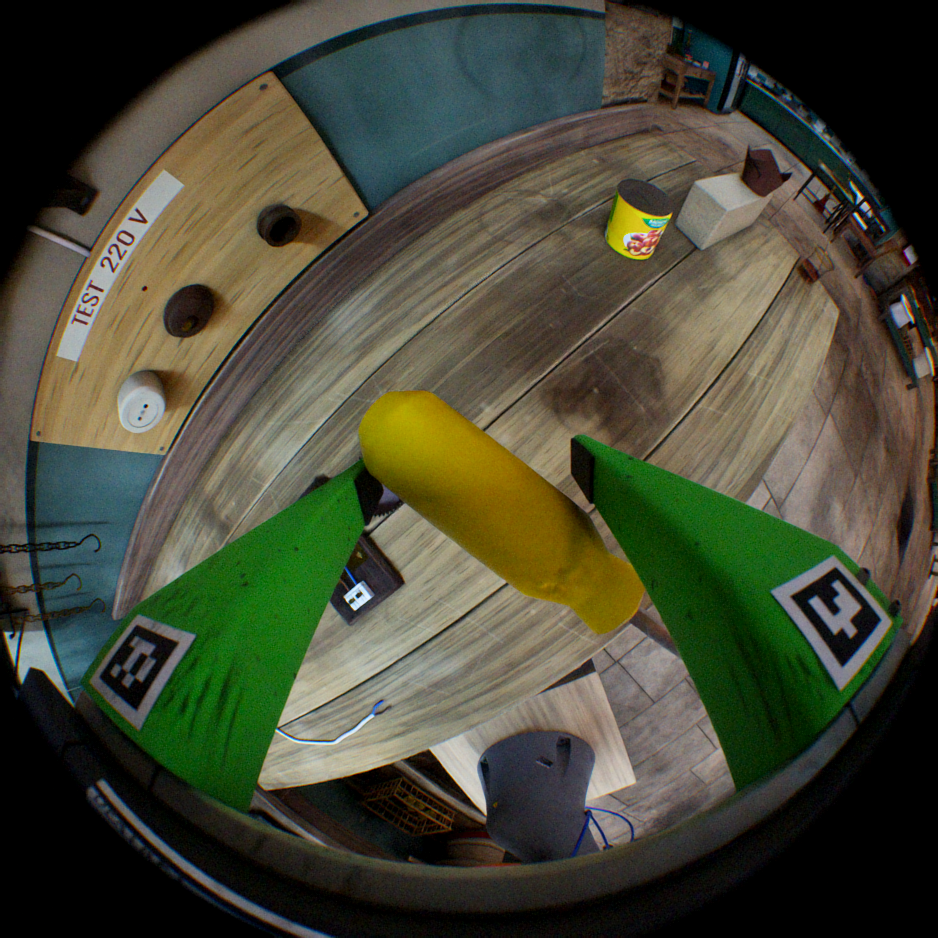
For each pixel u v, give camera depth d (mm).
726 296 337
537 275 383
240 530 439
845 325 889
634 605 73
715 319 341
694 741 1012
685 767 996
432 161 305
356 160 244
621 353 364
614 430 363
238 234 216
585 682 480
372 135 219
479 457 77
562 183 381
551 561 73
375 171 275
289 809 464
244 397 428
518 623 371
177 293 208
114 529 343
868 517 841
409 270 411
